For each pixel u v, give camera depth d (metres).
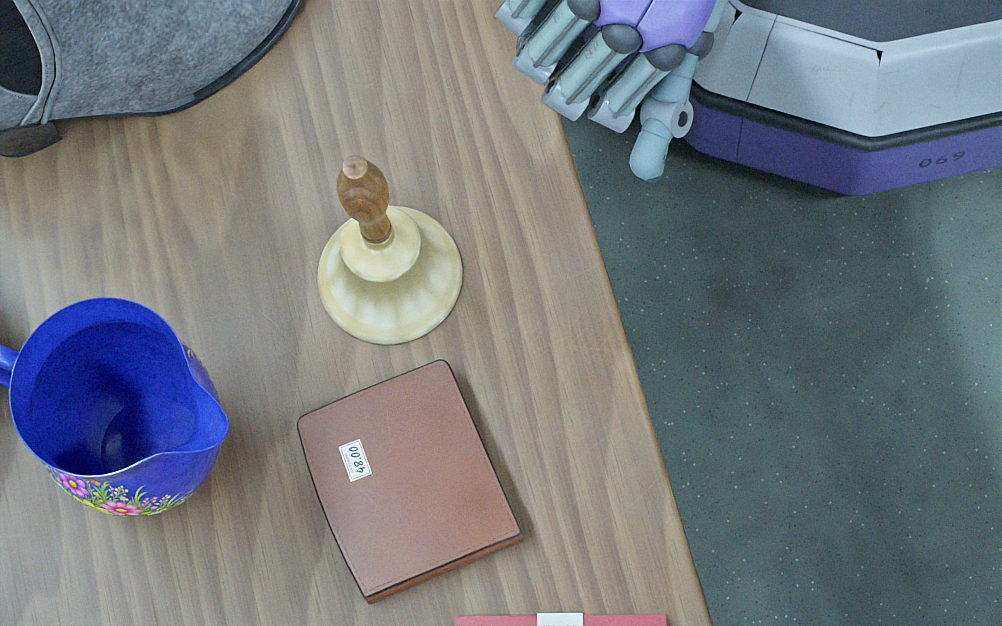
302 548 1.039
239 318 1.085
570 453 1.049
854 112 1.715
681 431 1.835
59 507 1.053
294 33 1.144
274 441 1.060
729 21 1.704
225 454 1.058
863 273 1.879
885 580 1.776
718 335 1.865
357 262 1.033
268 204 1.107
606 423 1.054
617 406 1.057
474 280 1.086
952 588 1.770
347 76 1.132
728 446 1.828
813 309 1.869
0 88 1.022
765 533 1.797
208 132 1.125
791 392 1.842
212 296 1.090
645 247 1.899
